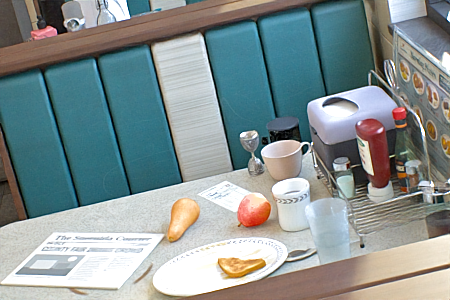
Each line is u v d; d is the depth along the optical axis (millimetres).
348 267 1583
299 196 2350
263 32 3077
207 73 3098
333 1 3092
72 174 3158
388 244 2241
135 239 2496
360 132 2285
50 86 3069
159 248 2444
